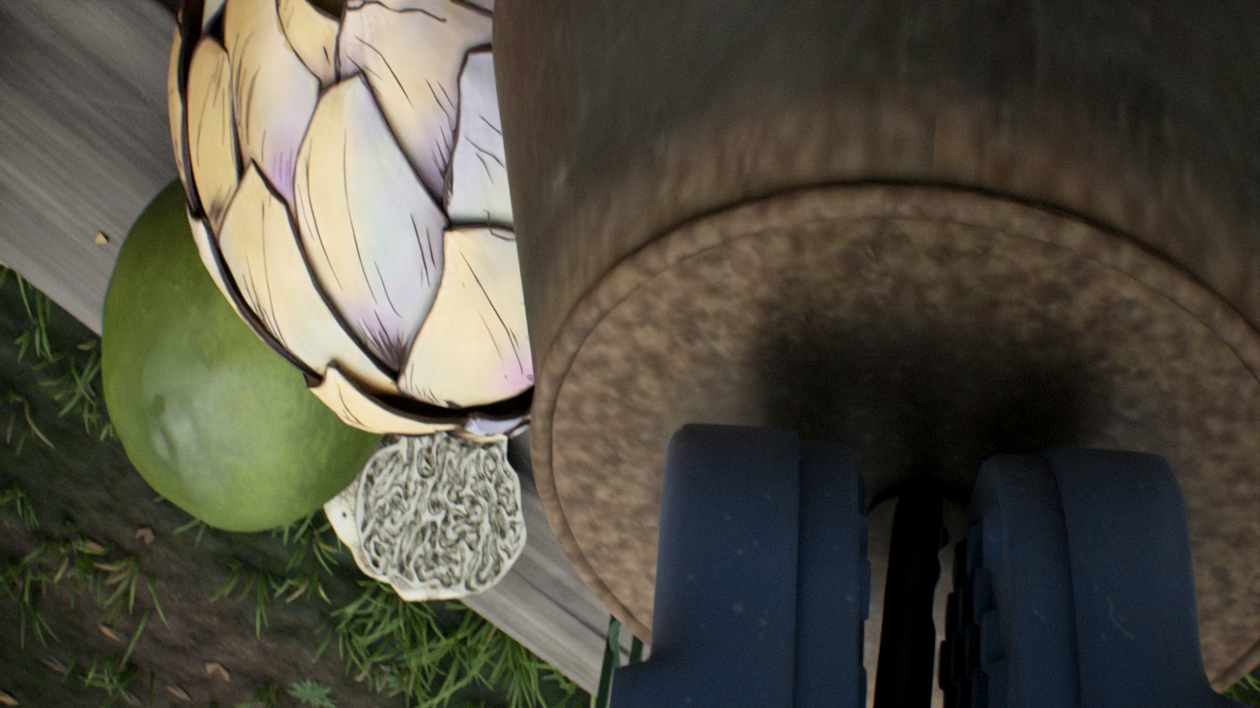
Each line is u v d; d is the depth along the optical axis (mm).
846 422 118
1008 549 95
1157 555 93
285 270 296
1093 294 105
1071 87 105
